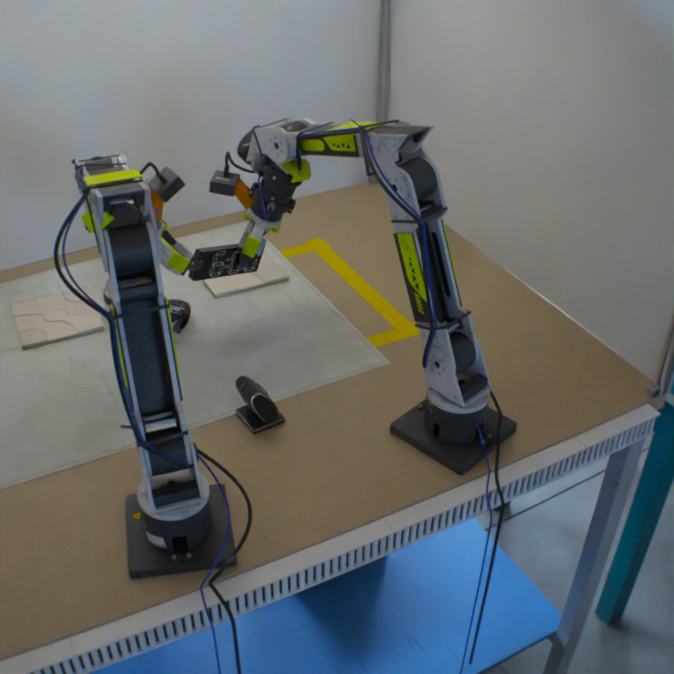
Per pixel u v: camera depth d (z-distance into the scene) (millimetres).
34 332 1529
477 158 1721
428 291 1193
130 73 1649
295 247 1807
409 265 1212
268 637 1822
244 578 1104
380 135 1156
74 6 1523
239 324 1572
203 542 1129
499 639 1814
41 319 1566
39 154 1644
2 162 1614
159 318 1066
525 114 1549
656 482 1814
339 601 1905
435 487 1238
